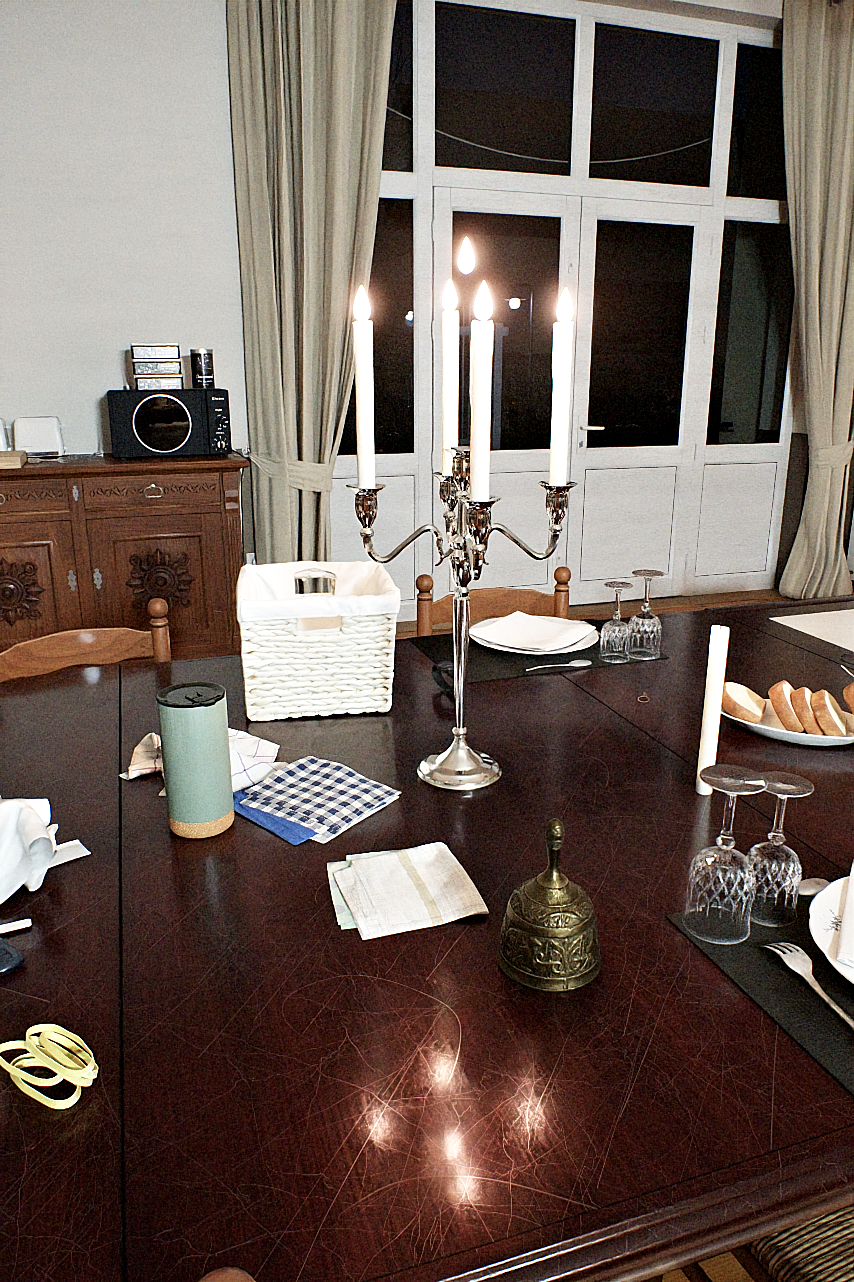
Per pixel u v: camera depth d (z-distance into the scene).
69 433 3.871
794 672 1.679
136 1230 0.585
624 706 1.512
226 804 1.094
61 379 3.801
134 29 3.524
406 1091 0.703
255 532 4.198
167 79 3.611
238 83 3.641
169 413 3.602
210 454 3.834
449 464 1.247
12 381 3.744
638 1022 0.778
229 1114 0.680
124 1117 0.677
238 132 3.701
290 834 1.090
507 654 1.780
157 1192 0.613
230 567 3.736
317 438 4.133
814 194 4.446
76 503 3.489
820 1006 0.791
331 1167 0.634
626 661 1.736
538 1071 0.723
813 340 4.697
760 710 1.403
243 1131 0.665
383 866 1.010
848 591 5.207
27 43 3.425
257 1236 0.582
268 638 1.405
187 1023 0.777
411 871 1.000
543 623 1.918
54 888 0.980
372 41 3.684
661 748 1.344
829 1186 0.629
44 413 3.817
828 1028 0.764
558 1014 0.788
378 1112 0.683
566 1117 0.678
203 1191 0.614
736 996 0.809
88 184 3.629
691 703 1.525
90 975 0.838
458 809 1.160
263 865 1.028
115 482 3.505
